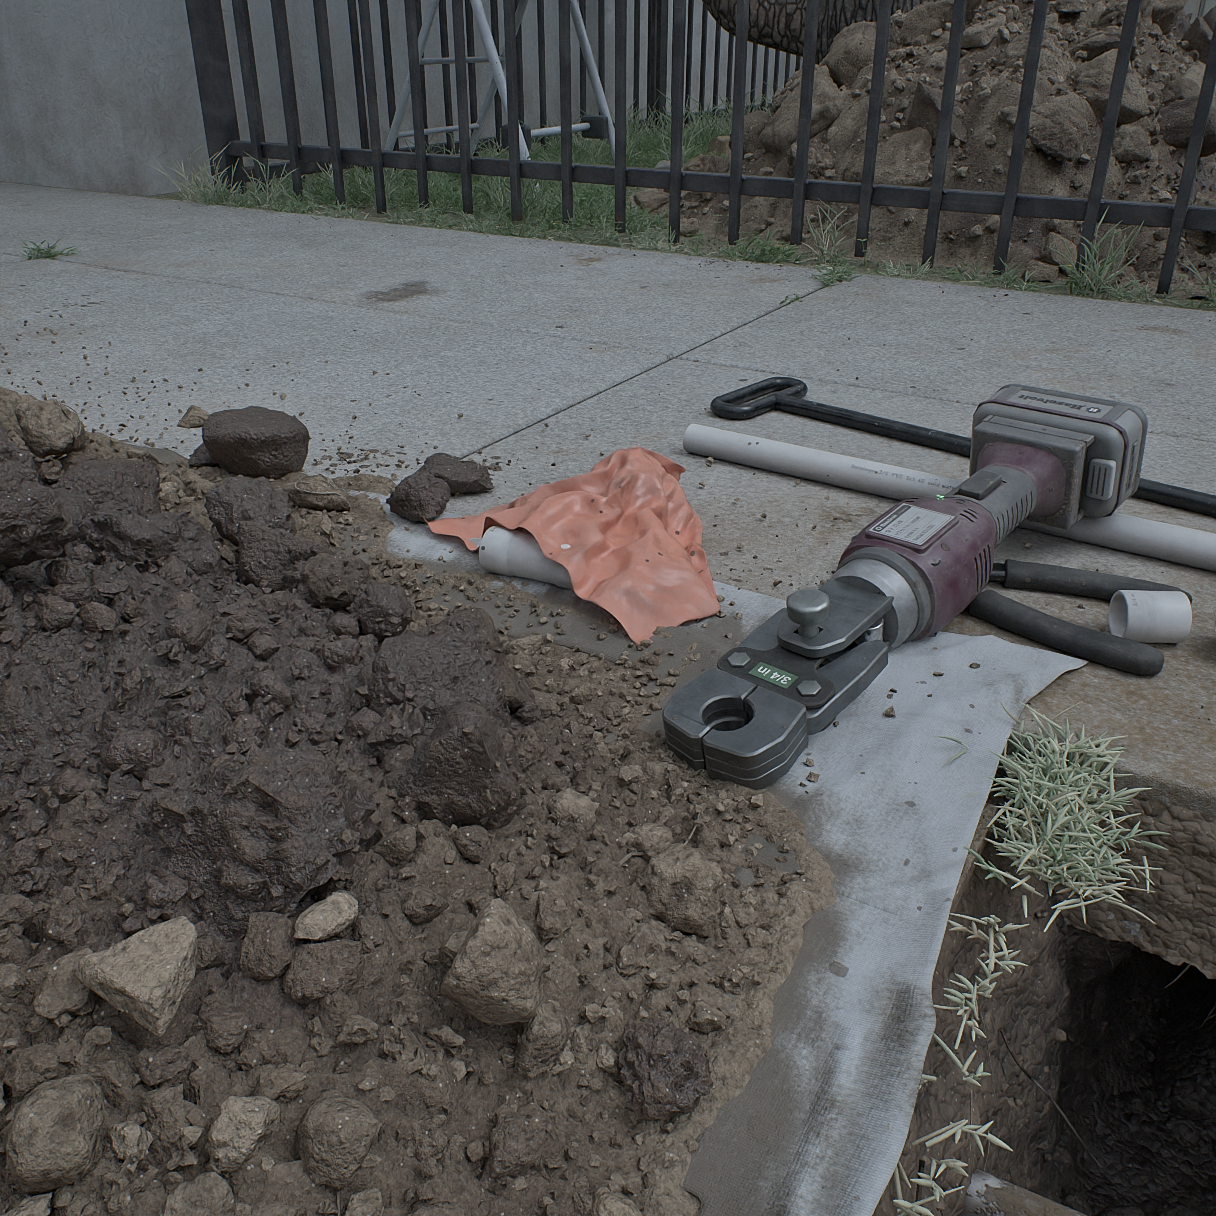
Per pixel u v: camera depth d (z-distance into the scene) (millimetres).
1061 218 1733
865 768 598
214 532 831
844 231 2022
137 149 2654
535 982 386
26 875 402
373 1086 358
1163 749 606
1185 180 1615
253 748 415
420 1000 393
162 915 393
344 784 427
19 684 492
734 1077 425
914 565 672
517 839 472
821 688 607
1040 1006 624
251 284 1699
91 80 2636
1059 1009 644
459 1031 399
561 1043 400
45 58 2688
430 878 433
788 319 1501
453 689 521
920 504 721
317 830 399
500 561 774
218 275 1761
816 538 856
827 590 673
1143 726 626
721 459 1006
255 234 2111
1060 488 784
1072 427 793
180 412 1126
